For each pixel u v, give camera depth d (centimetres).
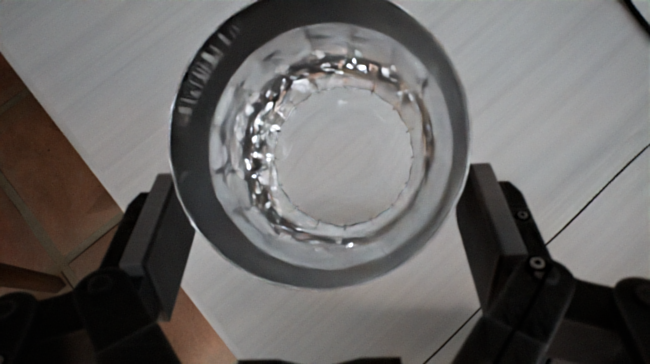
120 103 33.7
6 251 112.2
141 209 13.7
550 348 11.1
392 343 28.4
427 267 29.5
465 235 14.3
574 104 31.8
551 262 11.0
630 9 33.2
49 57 35.1
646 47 32.6
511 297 10.3
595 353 10.7
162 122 33.2
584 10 33.6
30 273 97.7
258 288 29.7
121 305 10.6
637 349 9.3
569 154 30.9
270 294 29.6
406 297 29.0
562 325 10.6
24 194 115.7
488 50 33.2
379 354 28.3
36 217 113.9
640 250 29.0
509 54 33.0
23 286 96.3
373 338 28.5
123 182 32.1
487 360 8.7
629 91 31.8
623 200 29.9
